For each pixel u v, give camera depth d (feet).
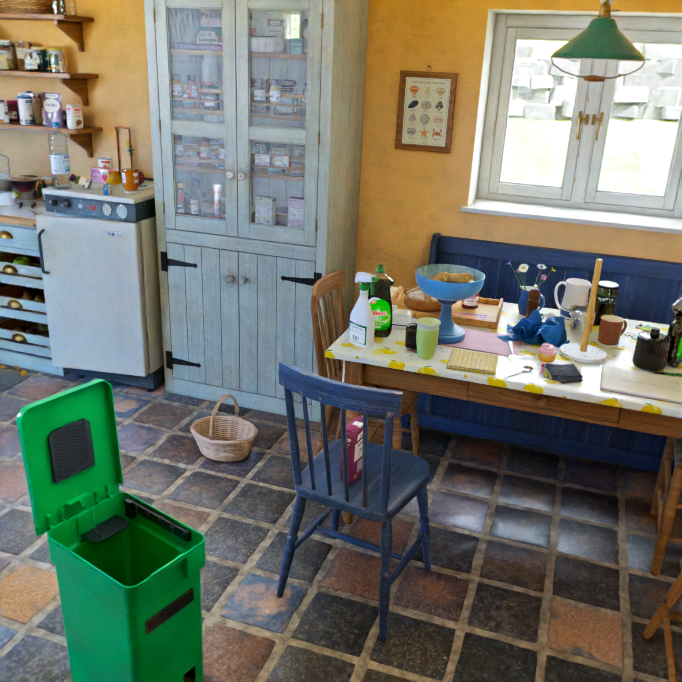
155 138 11.112
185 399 12.495
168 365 12.507
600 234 10.937
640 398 7.403
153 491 9.843
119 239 11.445
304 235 10.840
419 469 7.860
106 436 6.754
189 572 6.212
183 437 11.259
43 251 11.760
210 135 10.793
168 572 6.068
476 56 10.665
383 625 7.406
